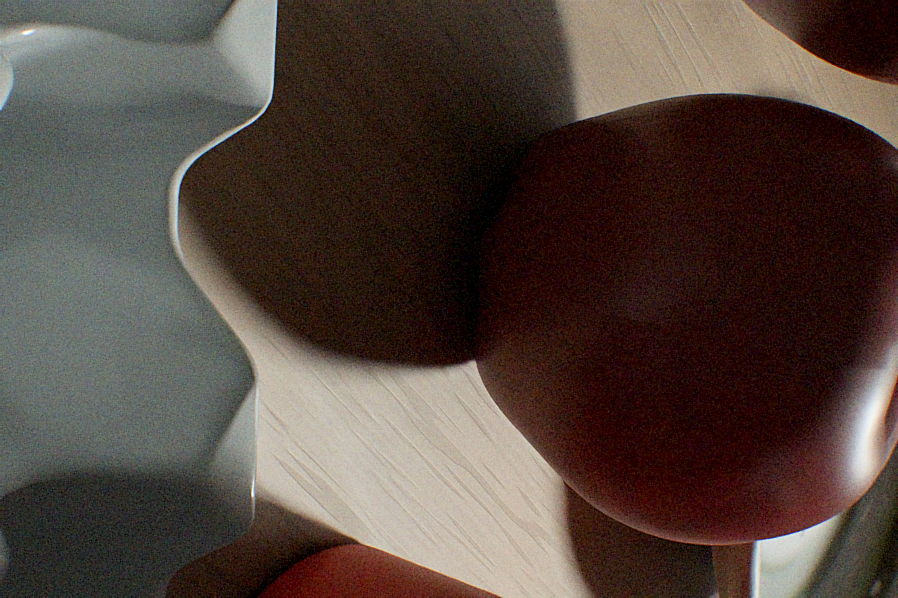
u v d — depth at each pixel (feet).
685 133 1.150
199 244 1.044
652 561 1.468
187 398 0.899
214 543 0.932
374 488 1.203
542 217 1.160
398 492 1.221
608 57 1.276
